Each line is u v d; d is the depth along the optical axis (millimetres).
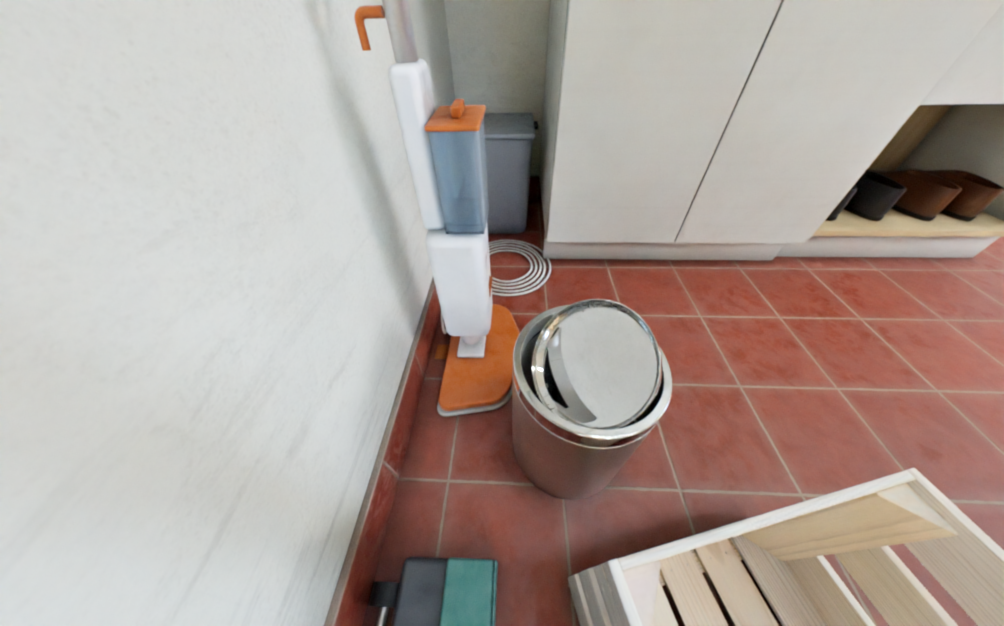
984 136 905
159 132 182
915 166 1061
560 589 433
